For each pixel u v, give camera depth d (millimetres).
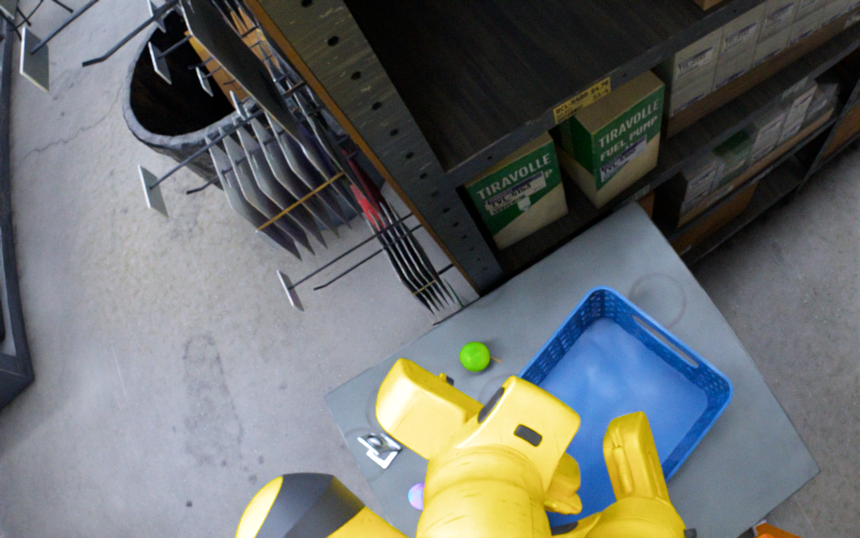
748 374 694
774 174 1483
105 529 1694
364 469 768
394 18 614
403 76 584
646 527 410
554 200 782
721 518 643
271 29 308
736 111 830
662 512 439
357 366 1687
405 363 531
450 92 565
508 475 391
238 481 1652
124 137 2244
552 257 805
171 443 1742
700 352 719
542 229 842
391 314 1714
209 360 1804
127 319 1937
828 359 1386
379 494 752
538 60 555
